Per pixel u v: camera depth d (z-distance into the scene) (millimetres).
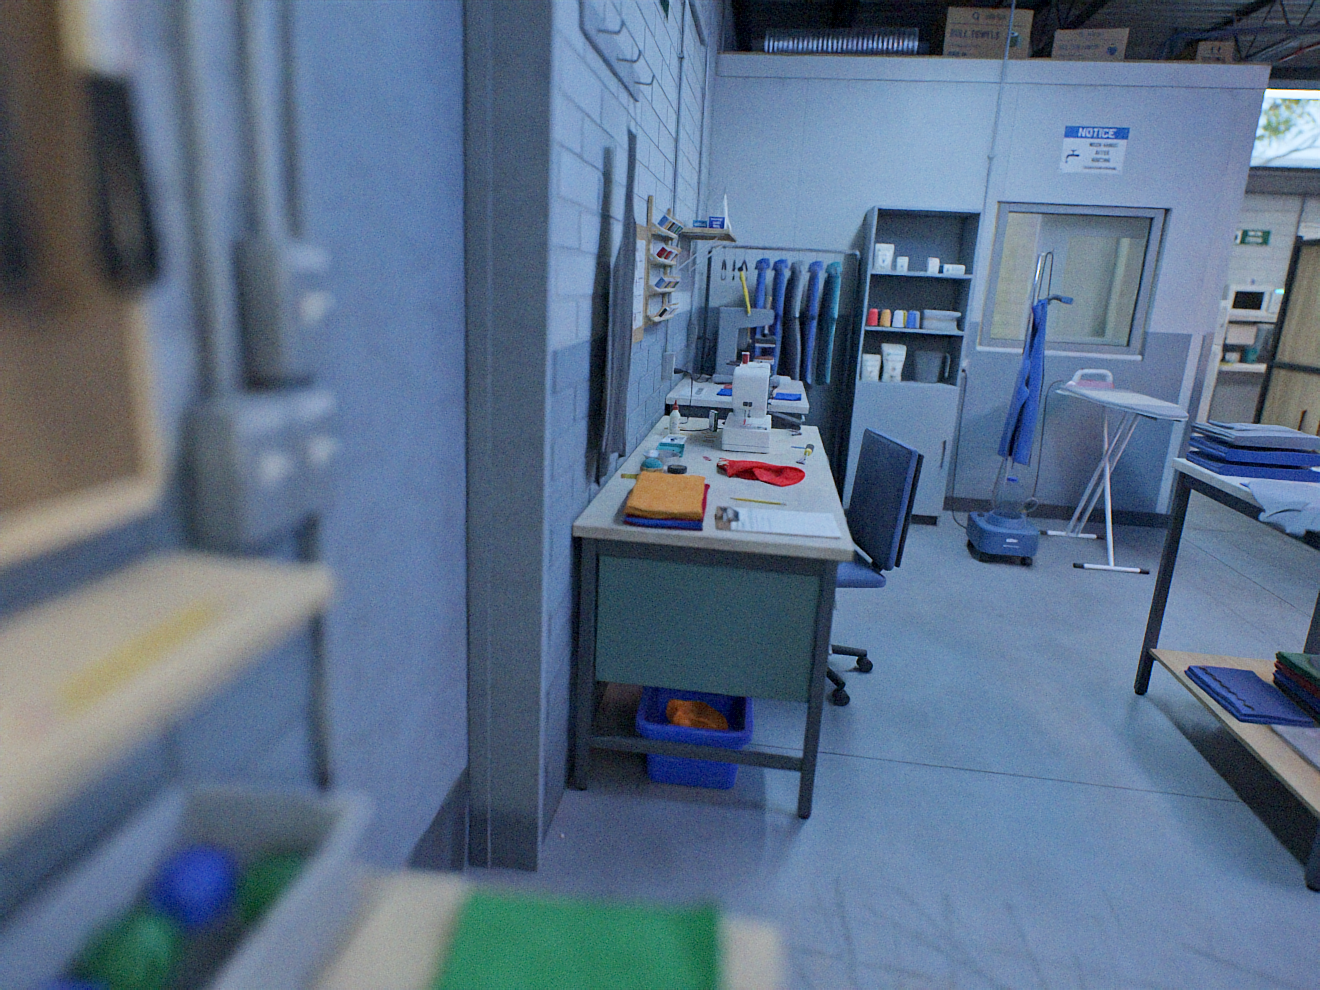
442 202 1510
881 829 2206
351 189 1186
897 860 2089
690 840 2123
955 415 4896
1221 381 7220
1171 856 2160
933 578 4165
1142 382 5126
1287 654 2697
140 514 623
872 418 4965
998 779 2463
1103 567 4420
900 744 2625
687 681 2220
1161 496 5273
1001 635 3509
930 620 3630
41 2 474
